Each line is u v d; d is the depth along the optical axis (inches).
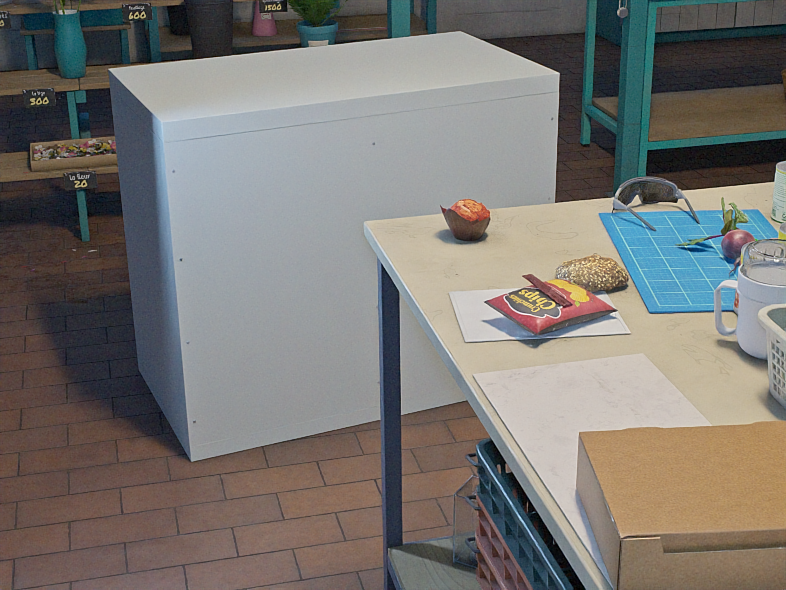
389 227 92.99
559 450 63.41
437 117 127.74
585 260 82.56
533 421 66.12
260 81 129.89
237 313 126.56
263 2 204.26
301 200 124.97
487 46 143.21
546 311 75.27
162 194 121.44
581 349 74.15
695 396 68.72
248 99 123.46
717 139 207.13
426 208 130.97
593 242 89.71
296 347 130.65
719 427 59.34
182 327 124.69
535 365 72.34
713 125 209.98
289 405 132.79
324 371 133.02
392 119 125.81
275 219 124.58
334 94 124.78
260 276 126.13
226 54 197.73
